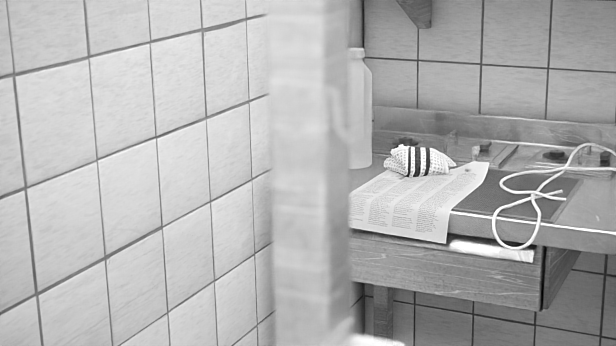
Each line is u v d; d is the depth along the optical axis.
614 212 1.676
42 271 1.332
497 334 2.324
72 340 1.409
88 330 1.441
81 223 1.398
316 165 0.357
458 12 2.159
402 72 2.256
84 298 1.424
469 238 1.703
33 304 1.322
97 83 1.397
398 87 2.270
